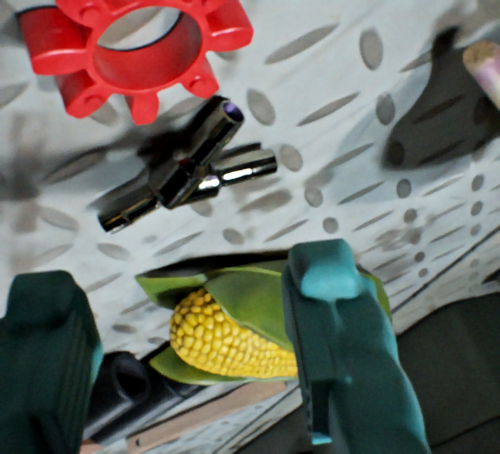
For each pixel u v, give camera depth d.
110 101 0.186
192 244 0.286
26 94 0.171
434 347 0.593
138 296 0.313
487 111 0.283
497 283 0.600
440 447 0.594
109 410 0.356
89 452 0.547
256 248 0.317
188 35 0.163
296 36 0.192
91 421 0.361
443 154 0.305
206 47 0.158
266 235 0.308
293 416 0.781
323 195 0.294
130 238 0.260
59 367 0.139
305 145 0.249
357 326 0.143
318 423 0.138
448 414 0.584
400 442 0.120
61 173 0.206
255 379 0.307
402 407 0.125
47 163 0.199
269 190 0.270
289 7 0.180
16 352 0.145
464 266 0.500
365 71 0.221
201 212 0.264
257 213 0.284
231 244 0.302
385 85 0.234
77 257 0.257
